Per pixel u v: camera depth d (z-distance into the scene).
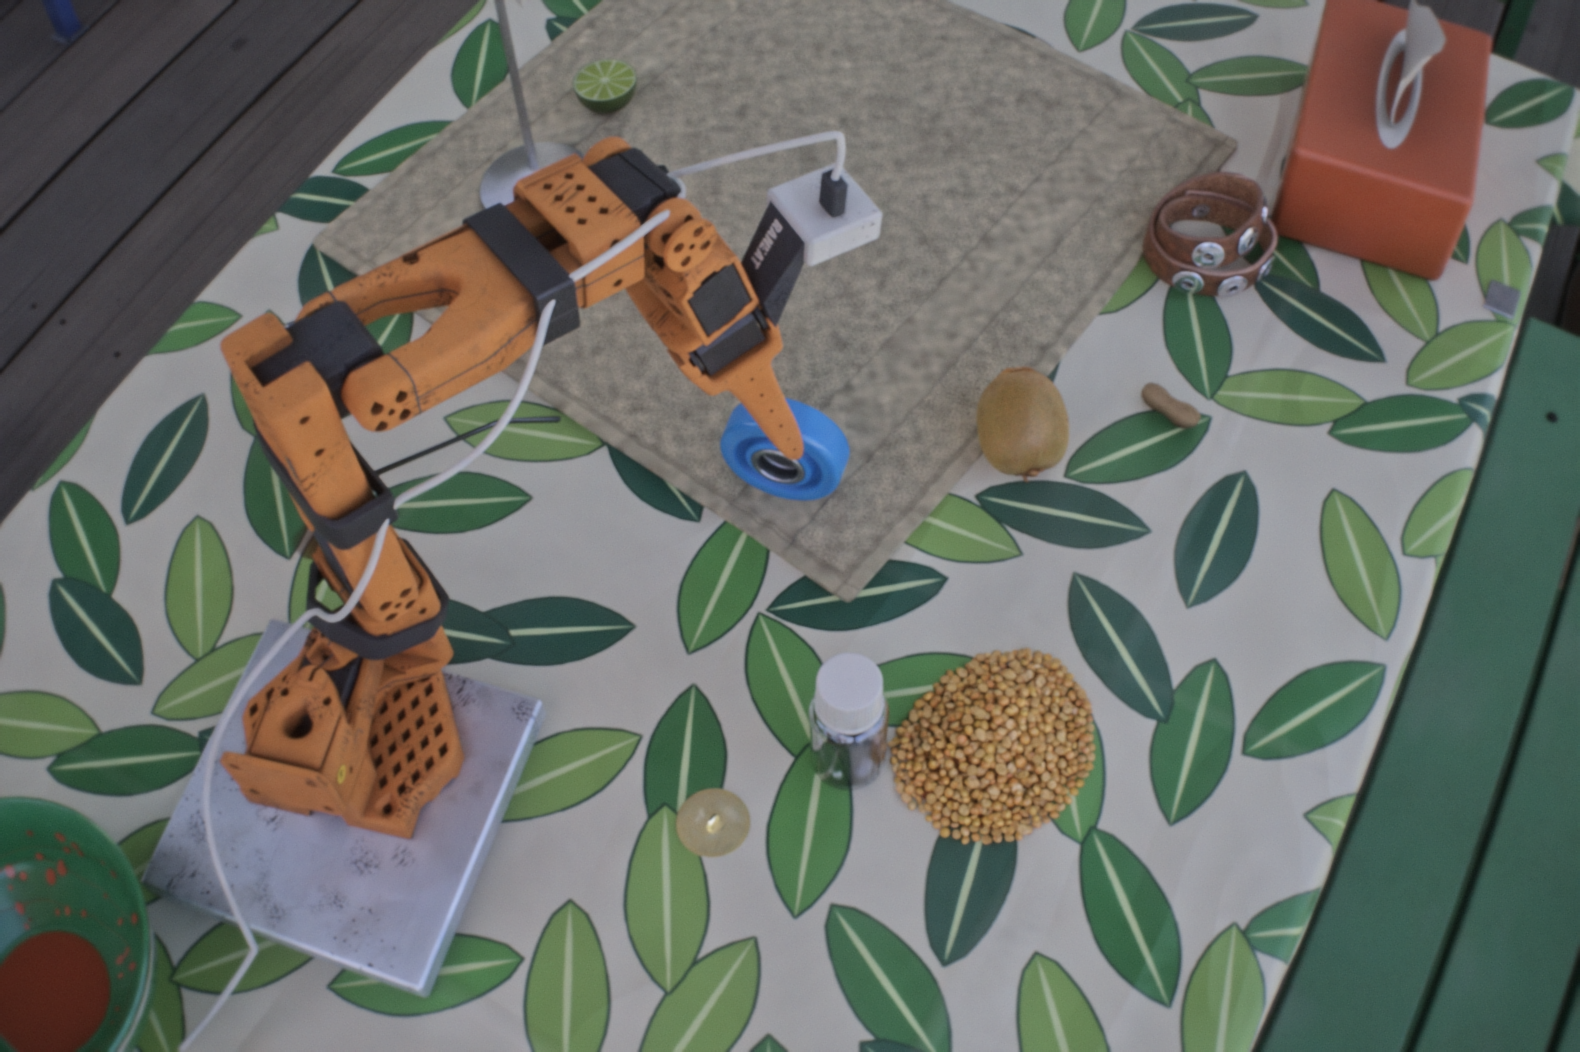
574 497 0.847
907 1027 0.690
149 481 0.863
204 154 2.065
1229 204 0.915
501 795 0.739
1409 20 0.894
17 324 1.910
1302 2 1.048
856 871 0.731
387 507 0.606
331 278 0.938
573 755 0.767
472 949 0.715
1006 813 0.736
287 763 0.673
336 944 0.700
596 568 0.824
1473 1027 0.958
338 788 0.683
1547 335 1.260
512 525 0.839
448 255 0.603
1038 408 0.814
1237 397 0.868
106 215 2.004
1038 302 0.903
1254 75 1.007
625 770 0.762
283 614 0.814
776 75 1.013
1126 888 0.720
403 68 2.124
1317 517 0.824
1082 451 0.852
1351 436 0.851
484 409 0.881
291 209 0.971
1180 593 0.803
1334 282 0.911
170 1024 0.696
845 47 1.025
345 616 0.705
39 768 0.769
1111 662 0.784
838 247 0.660
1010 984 0.698
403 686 0.753
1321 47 0.914
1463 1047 0.951
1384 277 0.912
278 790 0.679
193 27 2.203
